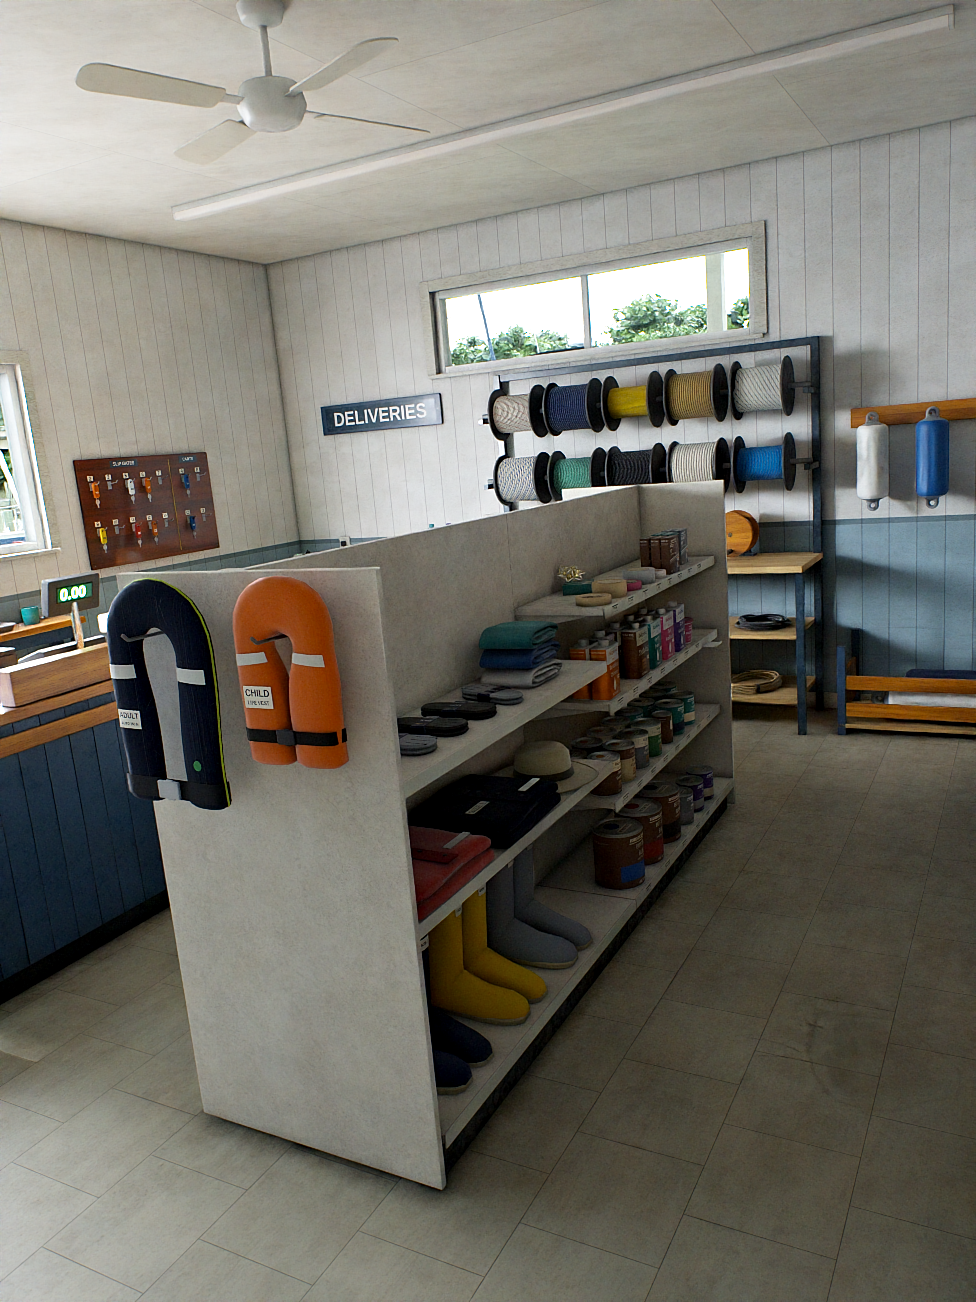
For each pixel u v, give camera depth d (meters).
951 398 4.971
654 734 3.528
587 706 3.113
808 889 3.458
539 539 3.305
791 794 4.350
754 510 5.549
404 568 2.601
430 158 4.389
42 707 3.156
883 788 4.329
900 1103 2.350
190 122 3.857
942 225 4.823
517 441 6.131
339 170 4.568
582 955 2.868
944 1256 1.916
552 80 3.739
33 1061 2.824
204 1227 2.150
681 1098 2.433
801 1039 2.624
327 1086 2.266
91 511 5.499
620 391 5.456
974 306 4.836
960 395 4.949
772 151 4.980
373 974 2.120
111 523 5.621
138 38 3.078
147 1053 2.815
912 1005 2.733
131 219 5.234
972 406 4.914
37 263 5.187
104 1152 2.416
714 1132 2.306
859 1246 1.956
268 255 6.424
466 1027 2.451
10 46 3.058
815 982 2.884
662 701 3.823
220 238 5.837
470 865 2.339
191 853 2.305
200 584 2.102
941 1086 2.396
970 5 3.372
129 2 2.840
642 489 4.116
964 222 4.778
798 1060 2.539
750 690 5.314
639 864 3.260
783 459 5.044
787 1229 2.012
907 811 4.058
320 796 2.077
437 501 6.493
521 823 2.567
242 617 1.933
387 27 3.152
